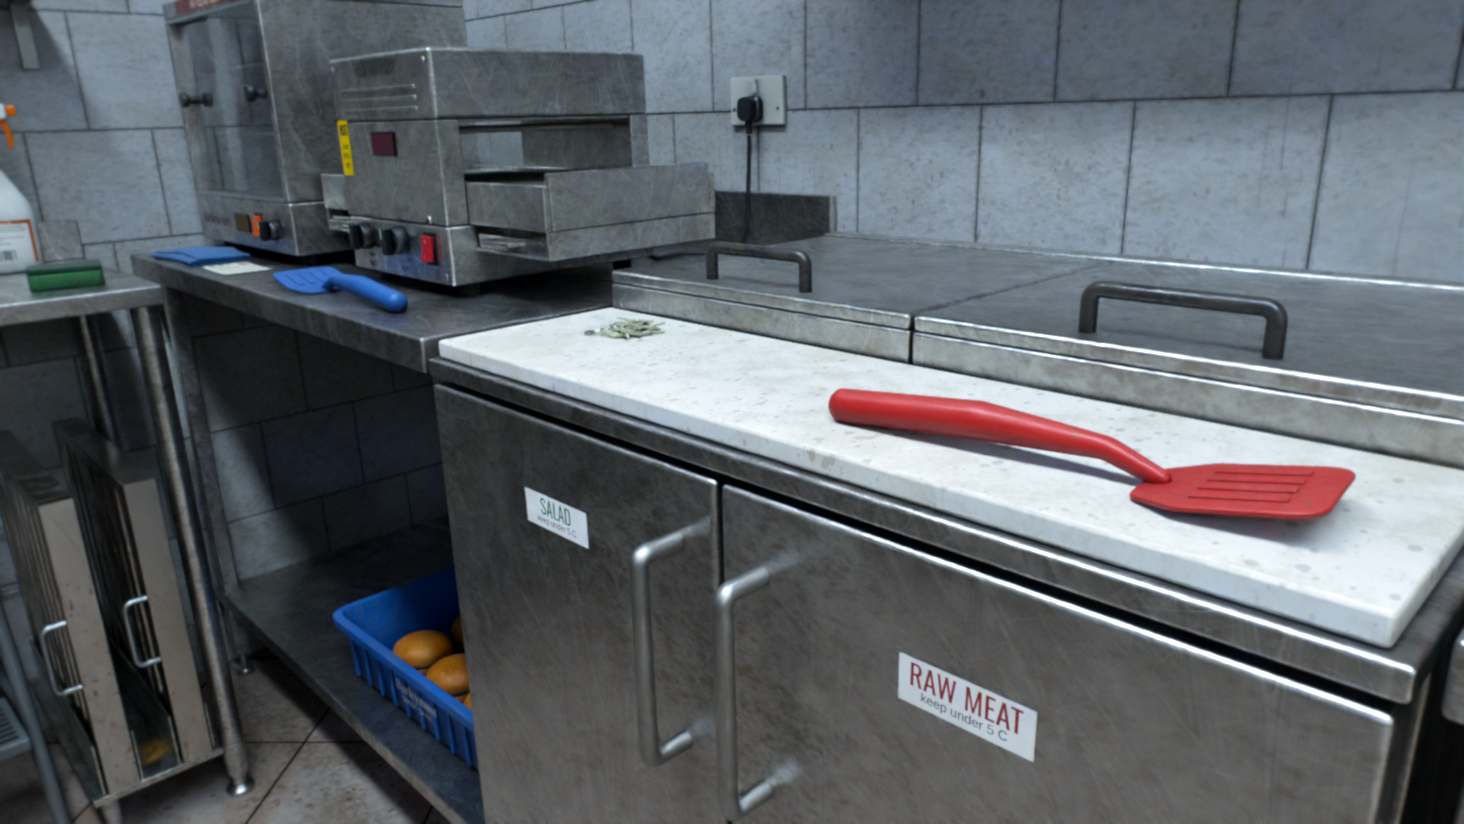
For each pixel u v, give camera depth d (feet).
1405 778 1.599
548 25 6.250
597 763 3.225
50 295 4.601
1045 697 1.892
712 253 3.590
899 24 4.415
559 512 3.040
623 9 5.710
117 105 5.943
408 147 4.154
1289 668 1.590
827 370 2.882
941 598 2.023
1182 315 2.794
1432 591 1.640
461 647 5.792
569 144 5.002
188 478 5.135
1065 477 2.006
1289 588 1.546
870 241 4.539
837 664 2.292
